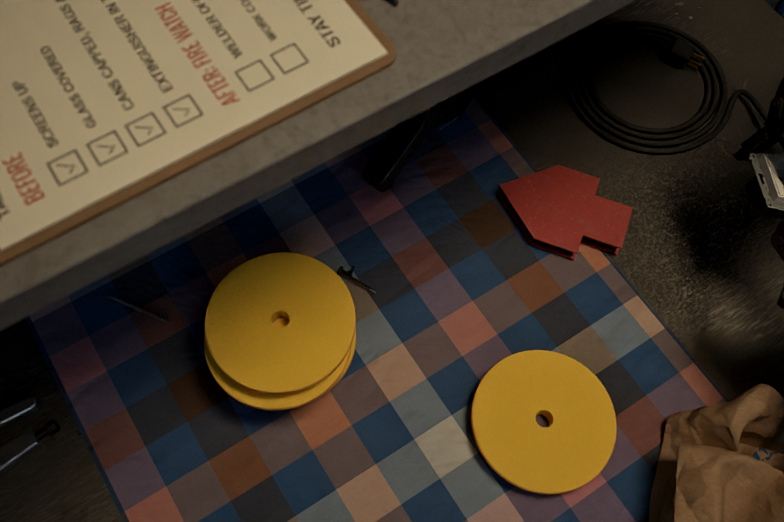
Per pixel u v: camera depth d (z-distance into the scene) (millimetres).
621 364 843
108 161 430
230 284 783
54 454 786
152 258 880
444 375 832
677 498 716
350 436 801
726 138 975
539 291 877
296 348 756
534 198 905
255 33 472
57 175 426
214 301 774
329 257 887
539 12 492
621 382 835
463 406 818
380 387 824
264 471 784
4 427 796
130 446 790
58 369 822
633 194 936
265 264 793
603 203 905
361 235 900
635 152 962
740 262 902
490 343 849
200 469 783
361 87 463
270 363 749
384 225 907
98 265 422
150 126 441
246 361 749
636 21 1043
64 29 469
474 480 786
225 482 778
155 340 839
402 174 937
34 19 471
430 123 886
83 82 453
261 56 465
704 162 959
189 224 441
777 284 891
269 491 776
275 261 795
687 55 998
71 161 430
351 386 824
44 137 436
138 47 465
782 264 902
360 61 465
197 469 783
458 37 481
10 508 763
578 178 919
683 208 930
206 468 783
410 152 894
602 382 834
